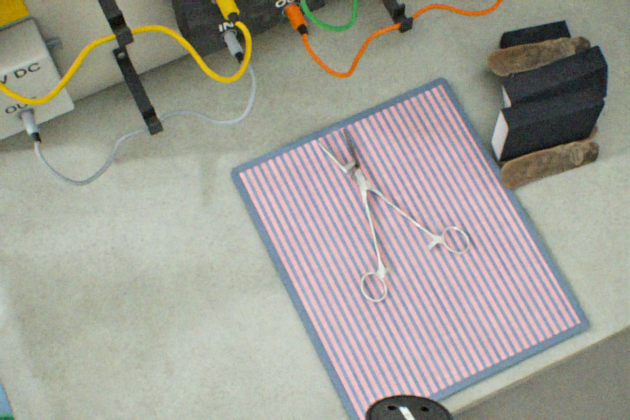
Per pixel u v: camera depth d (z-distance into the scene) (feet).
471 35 3.824
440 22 3.845
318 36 3.834
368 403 3.348
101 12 3.359
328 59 3.800
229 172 3.652
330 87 3.760
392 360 3.396
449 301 3.461
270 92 3.758
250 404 3.367
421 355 3.400
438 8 3.699
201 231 3.577
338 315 3.452
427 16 3.855
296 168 3.639
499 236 3.537
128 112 3.741
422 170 3.627
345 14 3.865
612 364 6.216
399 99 3.725
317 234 3.552
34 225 3.596
